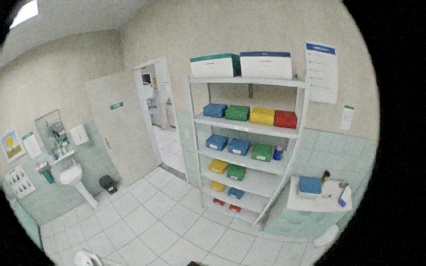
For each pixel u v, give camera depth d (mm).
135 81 2043
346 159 343
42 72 906
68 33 1038
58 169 1231
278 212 724
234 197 1179
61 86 1261
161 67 3921
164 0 1050
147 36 1454
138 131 2189
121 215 1449
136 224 1318
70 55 1261
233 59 730
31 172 717
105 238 949
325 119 537
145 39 1499
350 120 313
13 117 480
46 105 1075
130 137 2080
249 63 636
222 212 1313
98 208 1496
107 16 1200
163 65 3969
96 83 1511
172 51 1306
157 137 3976
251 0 584
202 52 1095
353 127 284
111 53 1861
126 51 1903
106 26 1508
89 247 665
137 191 1993
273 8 512
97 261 292
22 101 645
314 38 400
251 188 931
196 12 930
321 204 368
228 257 712
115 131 1858
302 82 440
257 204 999
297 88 644
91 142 1796
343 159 378
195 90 1320
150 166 2477
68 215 1090
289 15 456
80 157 1616
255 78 625
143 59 1676
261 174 1047
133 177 2185
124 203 1703
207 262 704
